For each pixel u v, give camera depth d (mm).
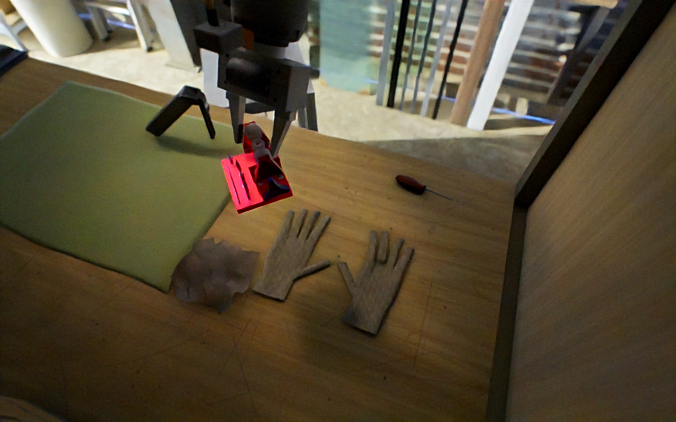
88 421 628
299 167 946
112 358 685
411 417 632
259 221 854
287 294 755
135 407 640
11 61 1169
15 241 823
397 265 784
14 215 860
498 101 2399
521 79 2319
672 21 490
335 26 2489
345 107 2458
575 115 673
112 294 755
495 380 684
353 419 631
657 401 324
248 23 473
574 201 631
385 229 842
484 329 716
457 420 630
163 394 652
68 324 720
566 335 520
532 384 581
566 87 2270
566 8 1950
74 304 743
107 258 799
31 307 739
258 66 502
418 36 2323
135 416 632
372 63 2529
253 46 500
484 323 723
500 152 2234
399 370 674
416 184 888
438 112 2432
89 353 690
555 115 2339
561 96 2331
